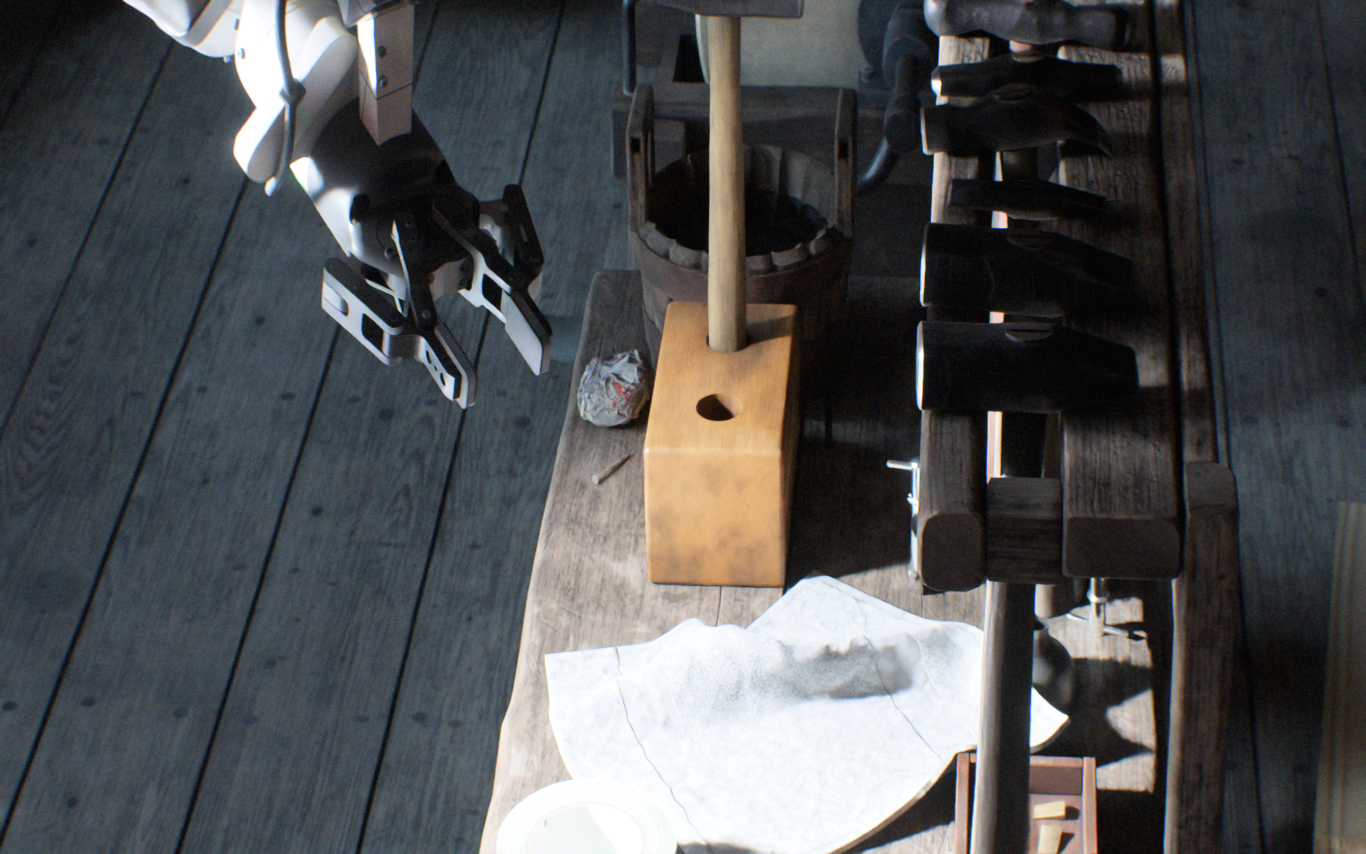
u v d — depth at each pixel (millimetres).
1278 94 5265
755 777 2443
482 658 4163
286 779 3985
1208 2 5522
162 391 4668
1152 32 2276
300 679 4139
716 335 2700
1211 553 1822
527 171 5134
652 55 3707
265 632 4217
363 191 1955
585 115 5271
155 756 4027
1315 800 3904
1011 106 2115
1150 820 2402
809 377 2851
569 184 5099
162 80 5402
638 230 2836
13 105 5370
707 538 2619
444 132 5239
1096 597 2559
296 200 5083
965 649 2538
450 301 4837
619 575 2654
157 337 4781
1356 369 4631
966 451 1870
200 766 4010
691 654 2488
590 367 2839
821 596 2616
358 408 4620
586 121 5255
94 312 4840
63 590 4300
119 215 5060
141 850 3890
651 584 2644
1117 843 2381
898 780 2435
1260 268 4850
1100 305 1967
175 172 5161
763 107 3476
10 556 4363
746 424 2615
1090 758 2407
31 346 4772
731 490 2600
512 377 4672
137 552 4363
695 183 2920
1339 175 5058
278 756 4020
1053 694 2489
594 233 4980
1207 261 4869
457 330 4774
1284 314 4749
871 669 2516
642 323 2953
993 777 1999
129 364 4726
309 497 4452
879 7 3507
